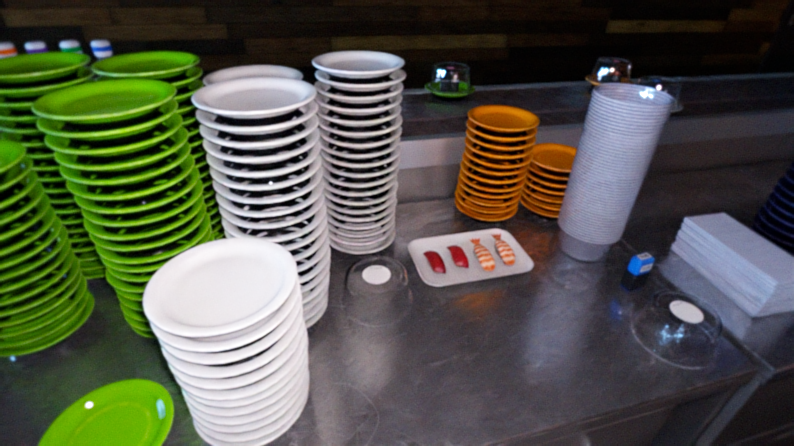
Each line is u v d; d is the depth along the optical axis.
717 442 0.807
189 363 0.416
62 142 0.489
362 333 0.693
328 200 0.803
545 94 1.321
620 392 0.613
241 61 2.950
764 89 1.453
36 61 0.660
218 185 0.560
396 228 0.952
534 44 3.455
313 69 3.105
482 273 0.824
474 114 0.900
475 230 0.955
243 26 2.833
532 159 0.937
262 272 0.461
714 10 3.725
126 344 0.658
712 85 1.487
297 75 0.671
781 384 0.727
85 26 2.603
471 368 0.641
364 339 0.682
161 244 0.546
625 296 0.786
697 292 0.801
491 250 0.887
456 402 0.593
